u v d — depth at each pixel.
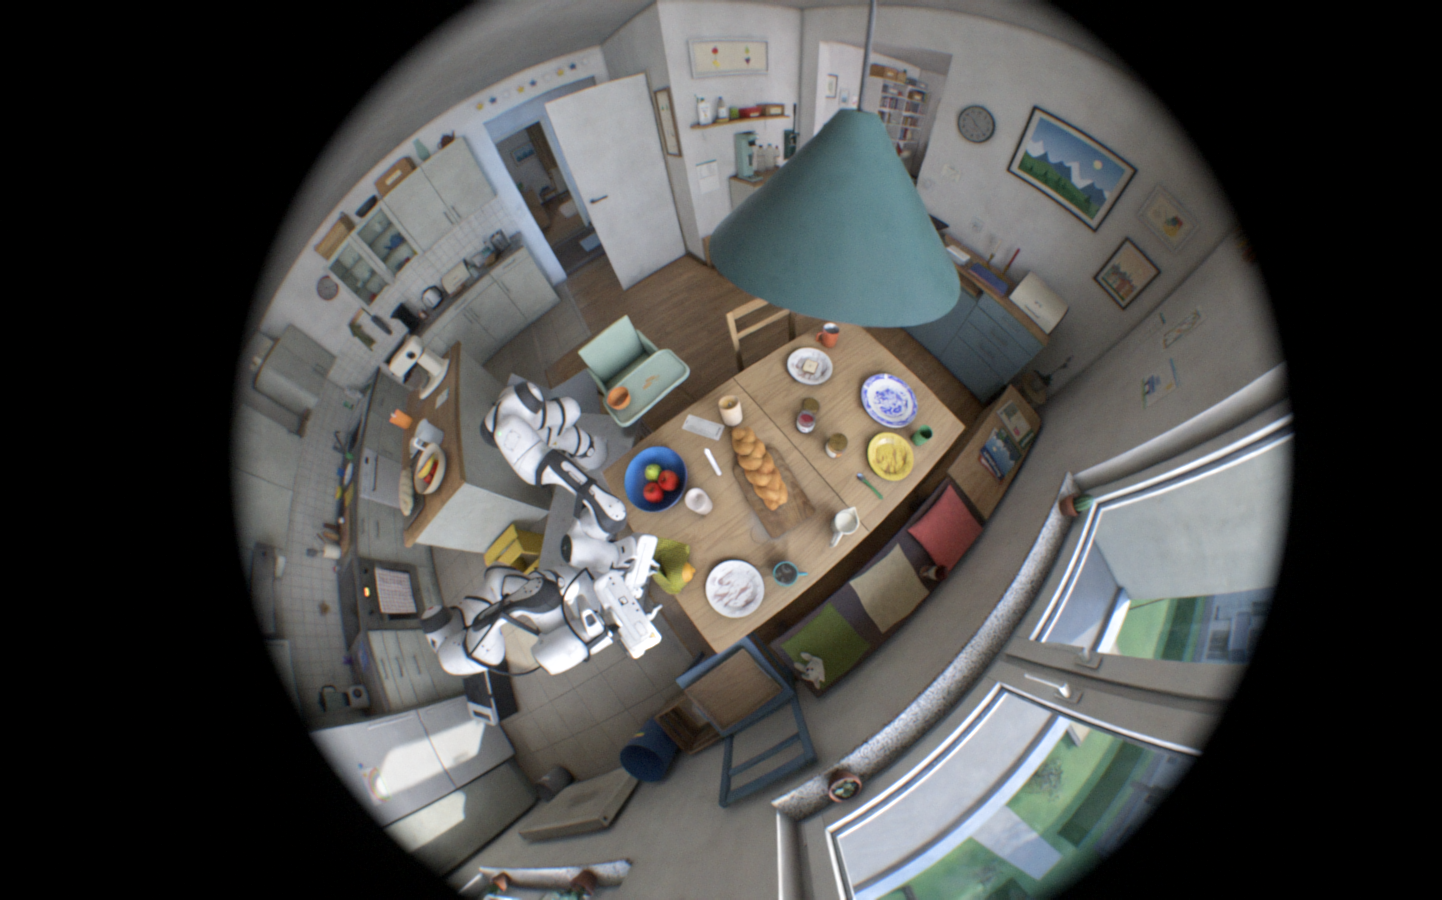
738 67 1.025
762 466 0.984
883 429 1.132
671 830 0.473
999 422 1.455
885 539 1.674
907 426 1.135
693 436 1.142
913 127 3.055
